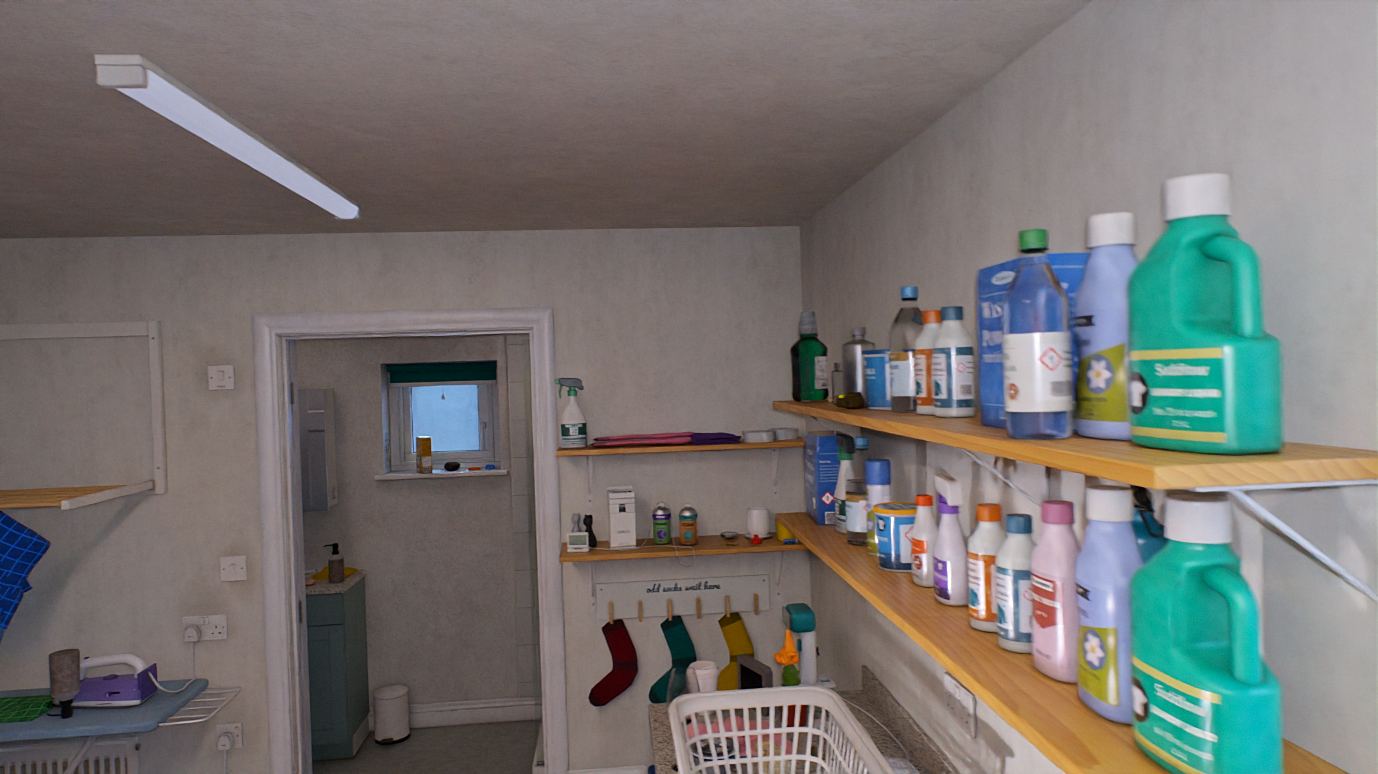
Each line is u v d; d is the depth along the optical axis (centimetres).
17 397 294.1
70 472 296.0
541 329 309.2
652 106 169.6
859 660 258.9
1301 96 89.0
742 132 190.3
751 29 132.6
